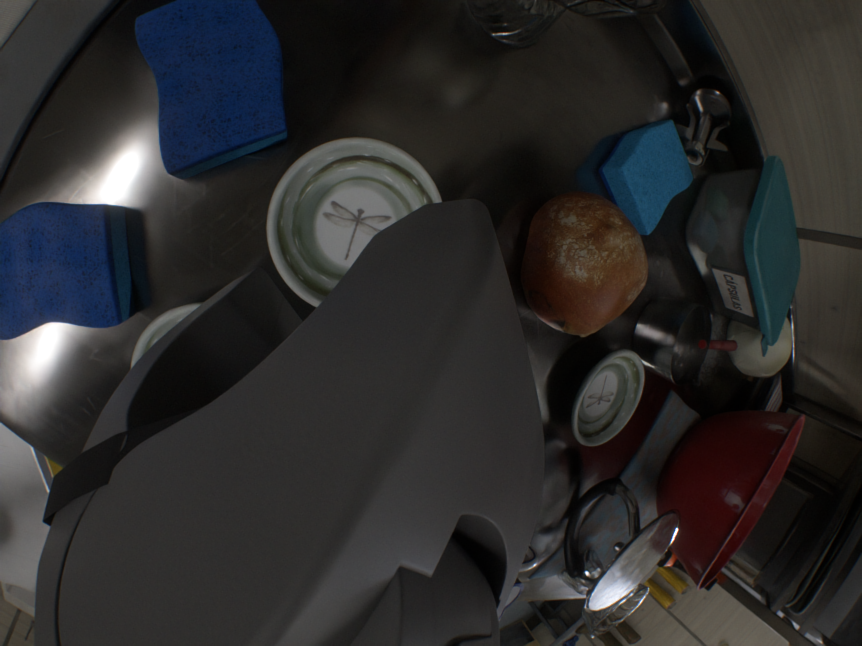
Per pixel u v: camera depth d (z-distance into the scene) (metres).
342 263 0.195
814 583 0.321
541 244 0.217
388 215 0.196
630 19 0.220
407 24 0.173
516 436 0.061
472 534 0.068
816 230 0.268
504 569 0.067
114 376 0.169
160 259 0.166
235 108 0.138
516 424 0.060
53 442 0.158
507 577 0.068
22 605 0.593
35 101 0.101
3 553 0.177
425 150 0.201
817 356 0.418
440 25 0.179
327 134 0.180
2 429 0.171
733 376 0.448
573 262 0.202
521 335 0.075
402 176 0.187
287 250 0.176
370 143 0.168
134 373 0.067
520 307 0.253
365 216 0.192
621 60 0.228
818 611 0.255
